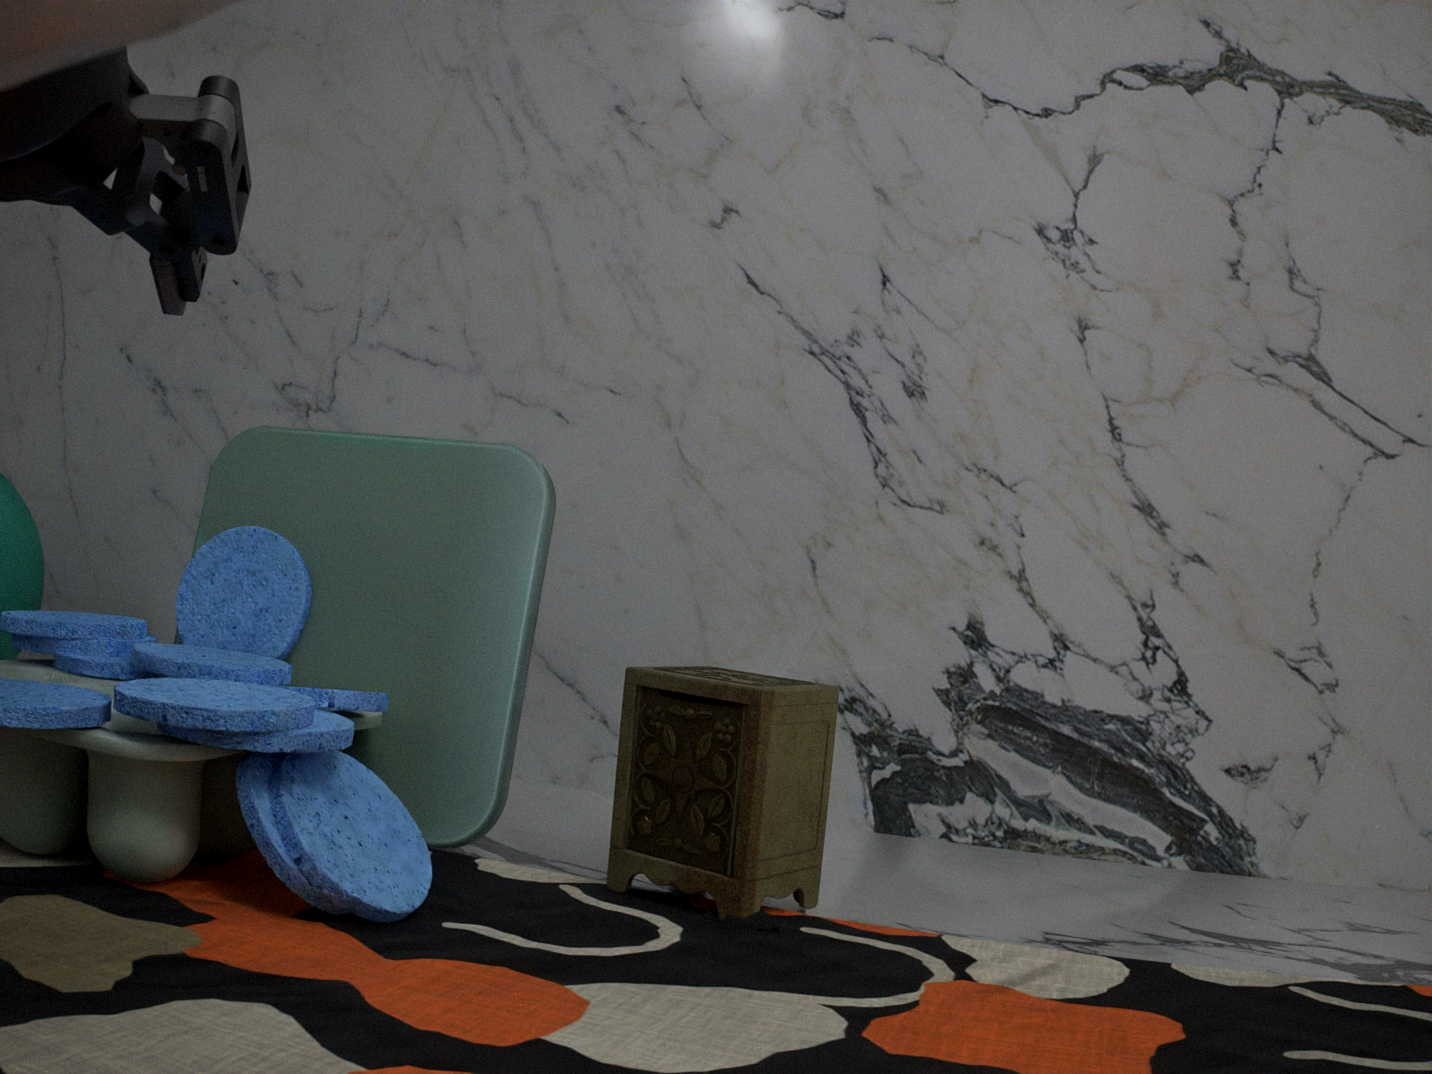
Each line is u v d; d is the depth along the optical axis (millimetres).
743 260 896
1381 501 781
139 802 527
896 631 859
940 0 867
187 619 728
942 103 864
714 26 908
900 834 853
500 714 689
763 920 599
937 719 850
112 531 1027
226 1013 416
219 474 757
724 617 889
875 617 863
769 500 884
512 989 483
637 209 917
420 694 700
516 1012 459
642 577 905
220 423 1002
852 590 867
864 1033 472
